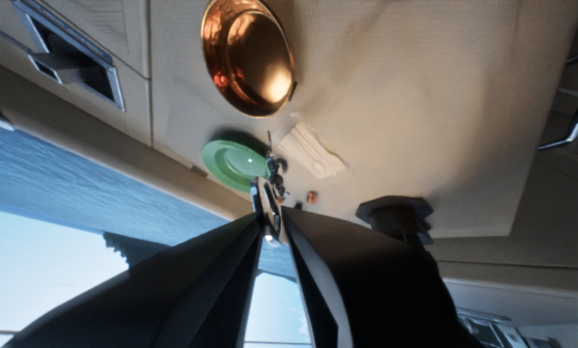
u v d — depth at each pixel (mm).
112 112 326
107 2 171
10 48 249
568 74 423
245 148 283
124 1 168
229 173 407
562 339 957
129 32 193
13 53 256
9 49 251
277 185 113
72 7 182
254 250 62
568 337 835
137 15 176
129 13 177
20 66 276
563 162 424
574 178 396
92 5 177
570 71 417
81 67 237
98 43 214
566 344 986
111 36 200
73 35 211
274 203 89
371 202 386
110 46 212
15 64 274
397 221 342
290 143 285
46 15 196
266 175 382
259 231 72
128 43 204
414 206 358
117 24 187
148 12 177
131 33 193
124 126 358
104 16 183
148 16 180
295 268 57
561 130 464
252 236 56
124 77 249
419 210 367
